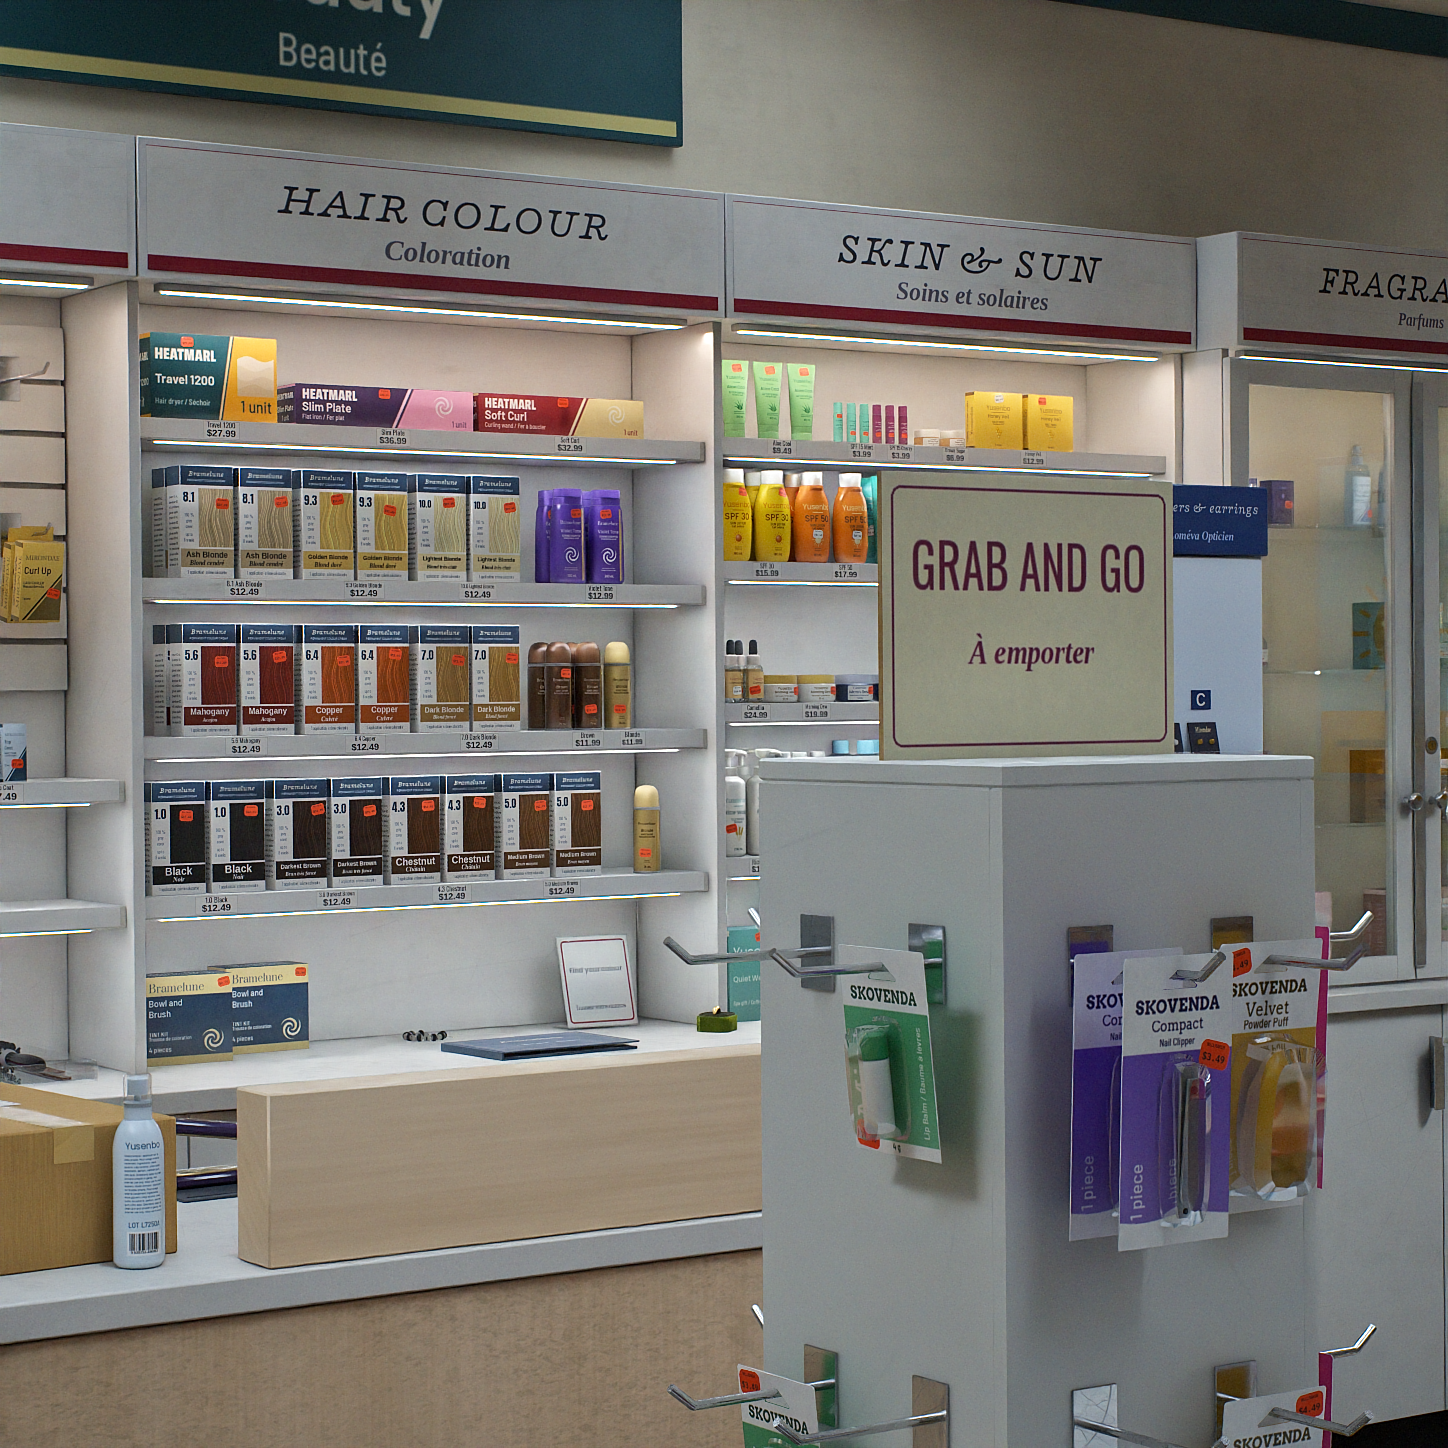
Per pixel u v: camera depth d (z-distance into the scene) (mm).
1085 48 5874
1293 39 6164
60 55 4733
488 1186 2838
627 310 4968
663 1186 2941
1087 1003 1558
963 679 1683
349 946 5016
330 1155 2751
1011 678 1701
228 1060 4723
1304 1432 1641
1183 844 1632
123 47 4788
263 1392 2710
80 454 4694
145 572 4822
